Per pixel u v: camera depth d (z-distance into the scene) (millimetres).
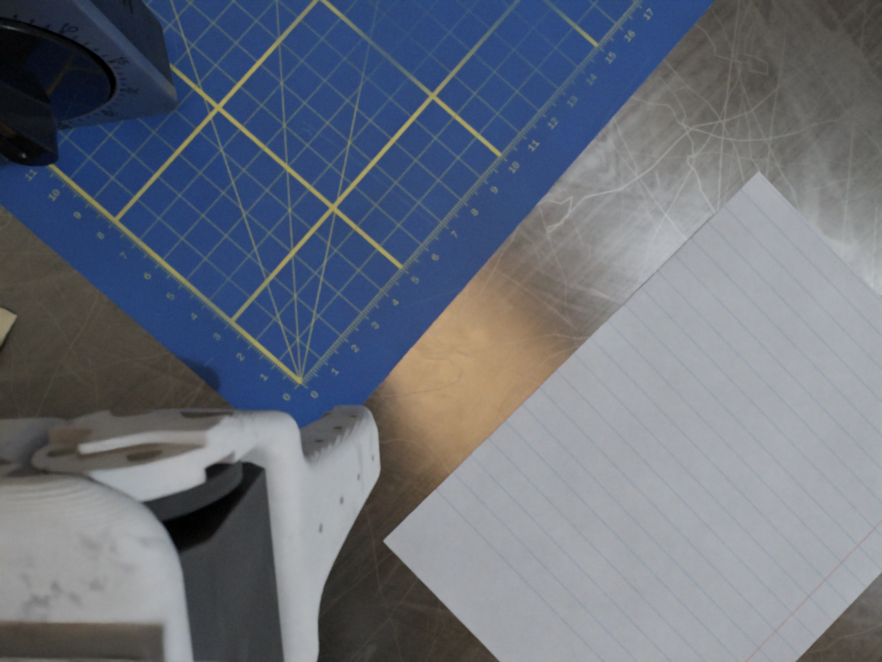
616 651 189
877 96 197
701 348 193
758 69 196
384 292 187
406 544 188
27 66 143
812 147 196
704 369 193
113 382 186
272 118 188
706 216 194
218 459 60
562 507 190
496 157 190
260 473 71
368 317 187
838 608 192
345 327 187
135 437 59
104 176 186
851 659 192
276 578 79
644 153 194
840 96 197
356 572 187
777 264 194
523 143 190
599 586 189
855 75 197
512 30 191
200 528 57
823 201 196
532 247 192
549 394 191
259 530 69
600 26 192
